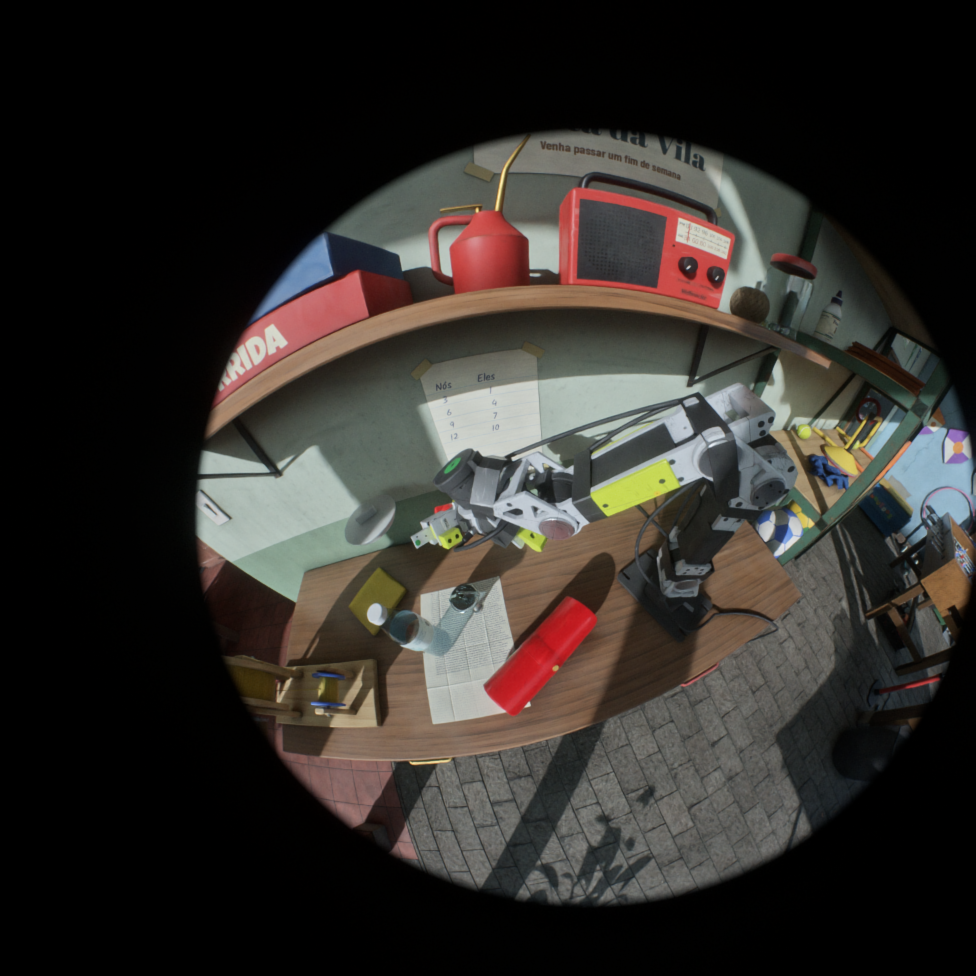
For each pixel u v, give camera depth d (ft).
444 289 0.736
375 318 0.354
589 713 1.178
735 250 0.844
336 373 0.753
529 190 0.476
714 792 2.036
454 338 0.947
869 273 0.747
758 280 1.025
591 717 1.162
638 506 1.160
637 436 0.792
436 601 1.563
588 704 1.214
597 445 0.896
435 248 0.426
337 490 1.220
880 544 5.343
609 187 0.520
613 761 2.524
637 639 1.495
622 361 1.389
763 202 0.529
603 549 1.952
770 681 3.173
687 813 1.856
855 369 0.910
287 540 1.208
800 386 2.057
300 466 0.948
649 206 0.440
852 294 1.064
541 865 1.289
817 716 2.534
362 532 1.079
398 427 1.165
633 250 0.588
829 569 4.727
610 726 2.894
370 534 1.077
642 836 1.658
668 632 1.516
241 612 2.530
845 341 1.600
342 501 1.298
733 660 3.515
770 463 0.618
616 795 2.152
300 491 1.049
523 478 0.868
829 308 0.989
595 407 1.611
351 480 1.233
